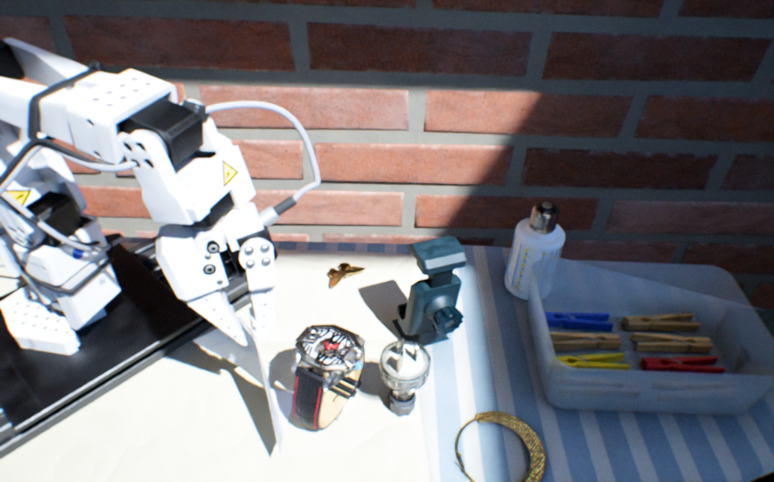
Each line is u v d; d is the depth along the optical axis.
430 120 0.658
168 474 0.428
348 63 0.615
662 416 0.483
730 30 0.589
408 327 0.514
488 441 0.460
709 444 0.463
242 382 0.497
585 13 0.577
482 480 0.434
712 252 0.784
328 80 0.629
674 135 0.666
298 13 0.582
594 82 0.628
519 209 0.740
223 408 0.476
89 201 0.739
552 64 0.613
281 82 0.631
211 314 0.369
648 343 0.529
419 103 0.646
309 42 0.600
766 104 0.640
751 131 0.662
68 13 0.584
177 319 0.504
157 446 0.446
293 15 0.583
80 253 0.428
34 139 0.308
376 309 0.569
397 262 0.627
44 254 0.403
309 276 0.605
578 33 0.592
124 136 0.304
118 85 0.311
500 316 0.570
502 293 0.597
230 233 0.342
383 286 0.596
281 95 0.639
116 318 0.503
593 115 0.652
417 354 0.433
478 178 0.708
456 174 0.705
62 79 0.333
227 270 0.353
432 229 0.766
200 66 0.618
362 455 0.444
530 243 0.545
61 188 0.417
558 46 0.600
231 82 0.631
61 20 0.589
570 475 0.439
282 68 0.619
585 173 0.701
